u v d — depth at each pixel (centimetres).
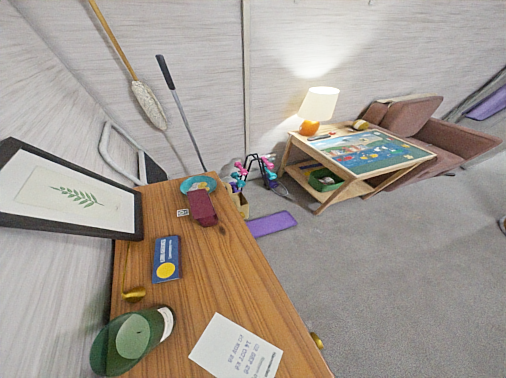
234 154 121.6
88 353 23.7
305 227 121.5
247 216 123.0
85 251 30.7
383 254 106.8
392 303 88.1
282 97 93.4
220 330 25.8
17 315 18.6
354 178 79.8
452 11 82.8
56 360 20.1
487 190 146.9
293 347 24.4
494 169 167.9
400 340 77.8
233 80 77.0
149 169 78.0
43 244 24.4
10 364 16.6
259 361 23.4
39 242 24.0
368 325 81.7
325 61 83.6
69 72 55.5
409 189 148.5
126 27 52.7
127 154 72.8
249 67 74.5
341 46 79.8
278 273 99.1
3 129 26.3
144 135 86.0
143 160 77.4
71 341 22.4
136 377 22.4
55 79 46.0
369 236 115.9
